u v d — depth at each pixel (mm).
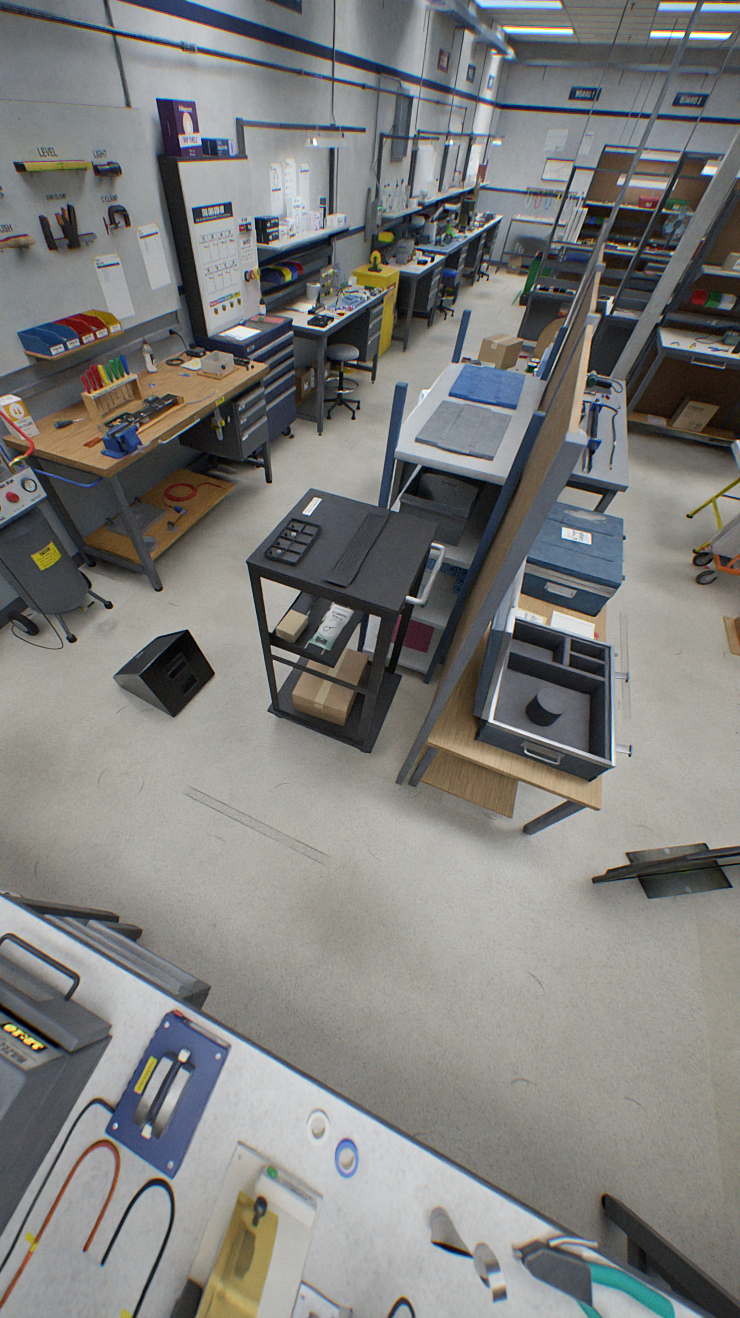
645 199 6681
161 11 2172
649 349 4228
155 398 2509
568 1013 1552
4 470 1931
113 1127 692
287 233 3468
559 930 1714
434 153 6115
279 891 1750
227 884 1758
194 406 2504
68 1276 632
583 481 2236
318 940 1652
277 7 2806
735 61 7107
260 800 1979
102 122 2071
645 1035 1525
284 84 3091
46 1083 605
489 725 1490
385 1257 657
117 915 1636
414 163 5547
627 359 4380
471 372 1903
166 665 2066
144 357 2711
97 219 2205
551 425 1073
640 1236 1121
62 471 2551
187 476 3339
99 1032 727
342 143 3380
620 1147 1352
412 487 1764
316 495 1549
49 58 1832
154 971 1017
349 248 4808
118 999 831
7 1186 606
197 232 2660
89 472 2147
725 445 4612
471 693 1748
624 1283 639
